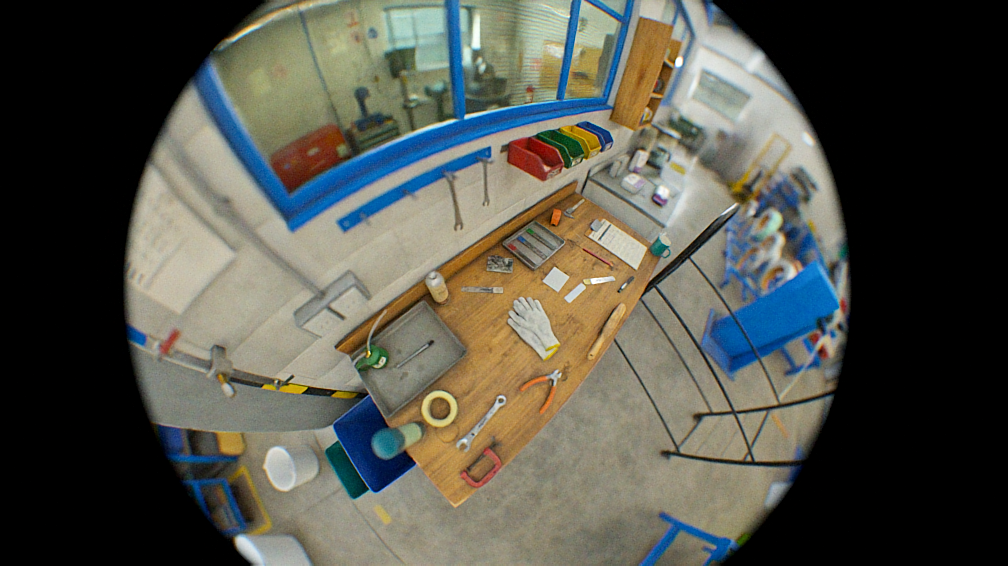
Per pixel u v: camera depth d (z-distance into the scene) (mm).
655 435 1147
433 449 541
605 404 1307
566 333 735
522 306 773
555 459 1136
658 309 1687
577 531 852
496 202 775
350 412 815
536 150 626
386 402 608
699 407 1201
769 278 1474
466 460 527
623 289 829
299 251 366
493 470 506
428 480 1065
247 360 377
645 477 995
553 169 572
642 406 1273
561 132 686
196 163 122
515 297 811
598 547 760
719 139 3055
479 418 594
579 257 914
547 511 951
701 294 1766
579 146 630
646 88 626
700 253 2081
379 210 452
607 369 1439
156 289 121
